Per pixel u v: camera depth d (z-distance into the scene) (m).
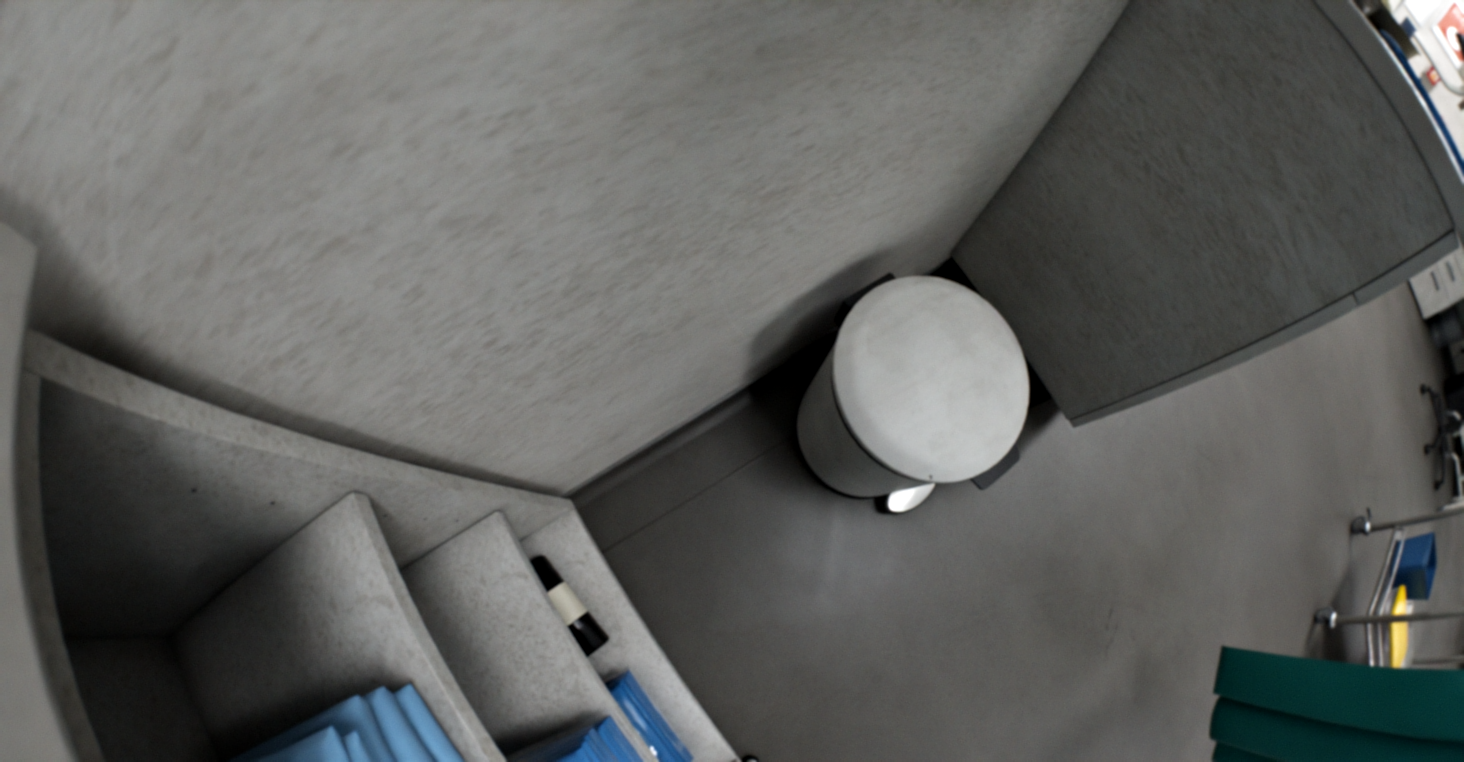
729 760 0.661
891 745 0.765
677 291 0.421
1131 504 0.877
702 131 0.260
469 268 0.247
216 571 0.233
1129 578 0.836
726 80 0.233
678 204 0.312
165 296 0.121
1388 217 0.168
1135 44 0.357
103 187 0.070
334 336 0.217
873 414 0.543
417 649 0.258
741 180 0.326
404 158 0.165
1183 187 0.407
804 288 0.603
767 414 0.923
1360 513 0.836
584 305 0.354
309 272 0.175
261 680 0.240
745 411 0.924
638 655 0.705
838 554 0.860
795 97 0.274
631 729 0.471
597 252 0.307
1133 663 0.785
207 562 0.217
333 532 0.275
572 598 0.691
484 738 0.254
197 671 0.233
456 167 0.187
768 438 0.912
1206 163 0.362
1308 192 0.255
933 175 0.504
